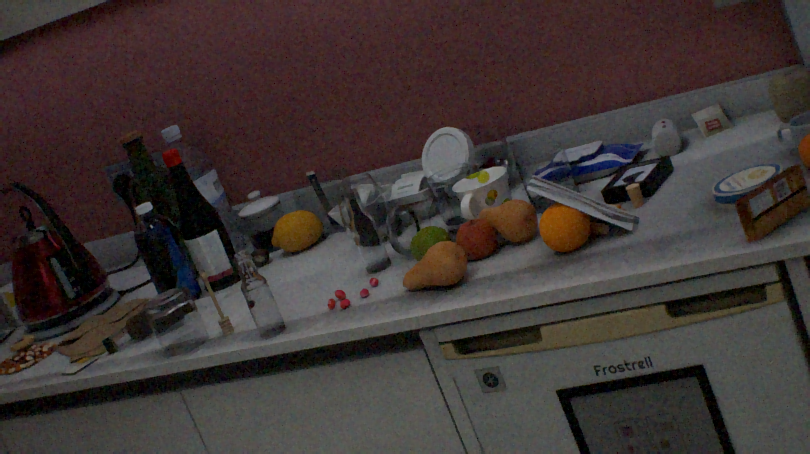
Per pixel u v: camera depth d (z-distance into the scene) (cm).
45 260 316.4
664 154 271.3
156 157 336.7
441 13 295.1
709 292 223.6
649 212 248.8
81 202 352.4
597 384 237.4
